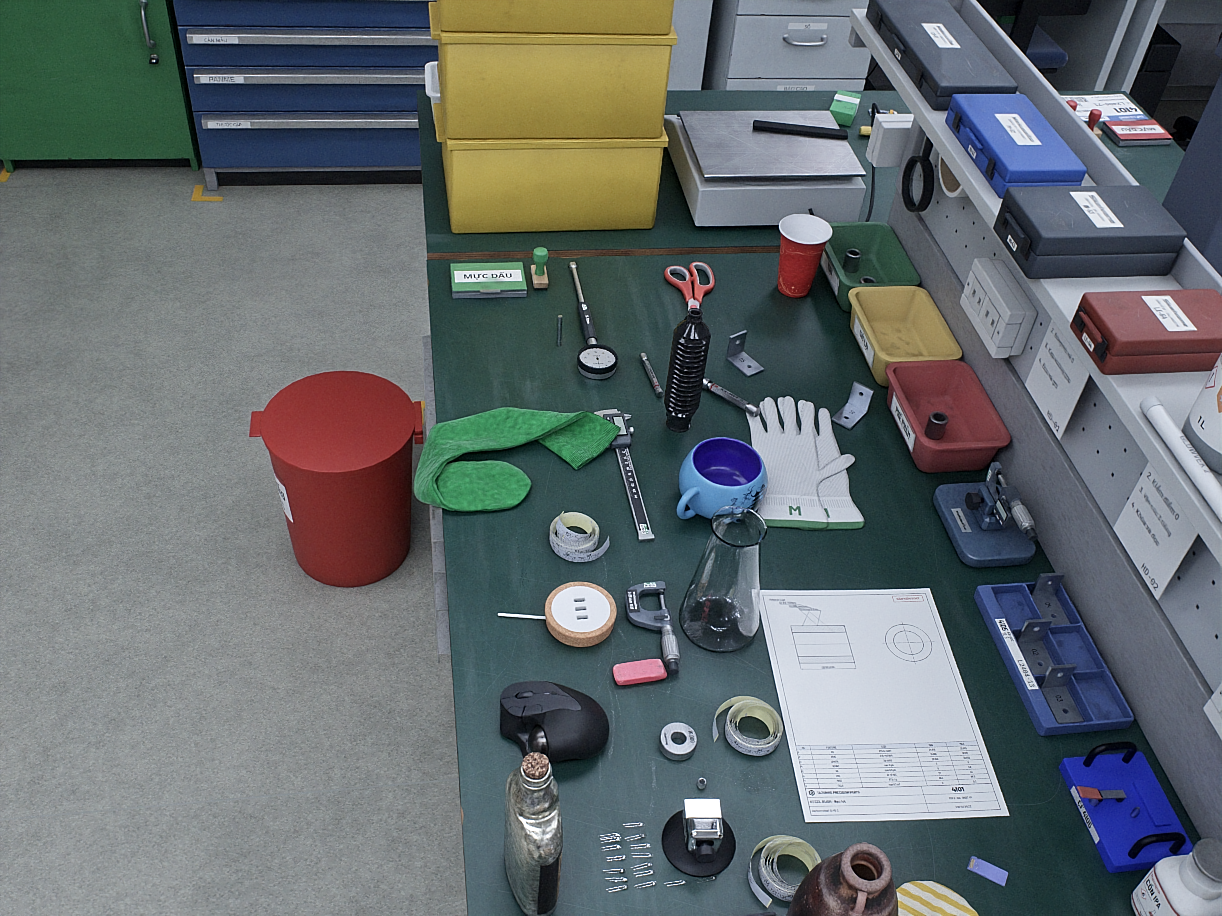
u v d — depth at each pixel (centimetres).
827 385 167.1
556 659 129.2
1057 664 133.4
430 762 209.5
